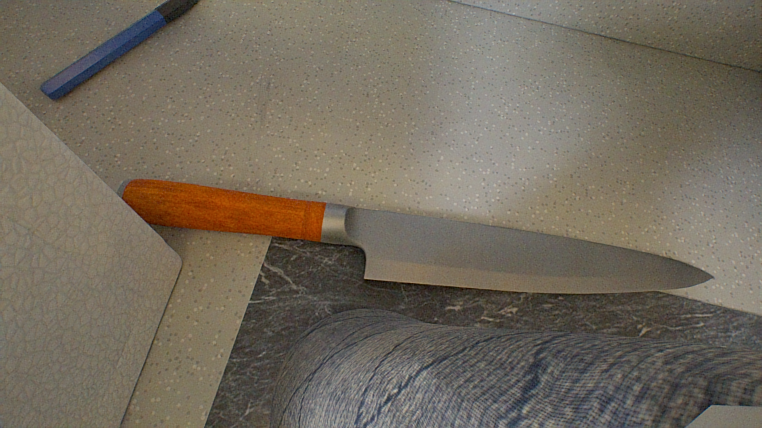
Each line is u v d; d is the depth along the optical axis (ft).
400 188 0.797
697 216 0.827
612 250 0.757
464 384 0.212
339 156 0.816
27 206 0.352
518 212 0.796
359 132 0.844
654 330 0.715
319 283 0.700
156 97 0.839
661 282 0.744
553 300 0.723
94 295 0.467
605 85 0.960
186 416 0.604
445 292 0.712
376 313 0.597
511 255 0.725
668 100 0.956
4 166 0.323
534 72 0.958
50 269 0.392
